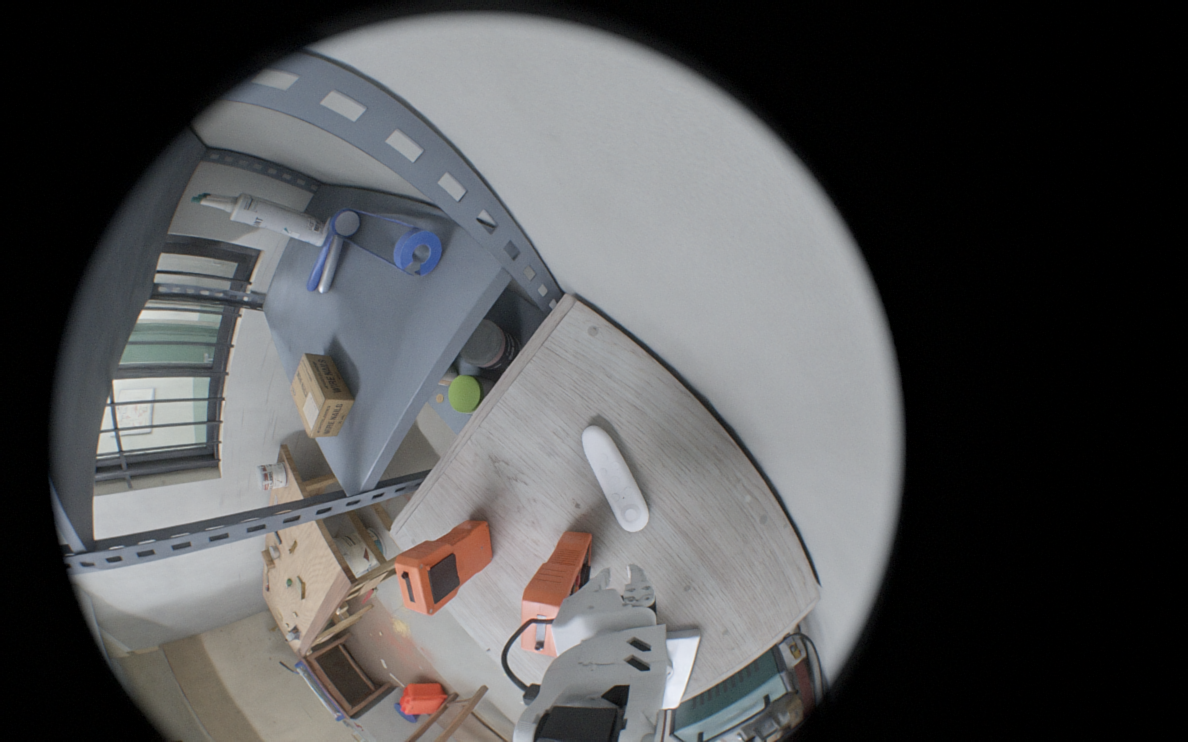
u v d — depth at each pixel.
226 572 1.315
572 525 0.319
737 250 0.055
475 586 0.401
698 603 0.234
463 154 0.121
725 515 0.222
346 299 0.371
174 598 0.940
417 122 0.084
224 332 0.647
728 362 0.134
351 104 0.073
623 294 0.197
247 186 0.324
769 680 0.172
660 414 0.259
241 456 0.952
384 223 0.323
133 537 0.120
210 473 0.884
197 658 1.168
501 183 0.142
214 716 0.794
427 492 0.434
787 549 0.169
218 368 0.709
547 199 0.131
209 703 0.876
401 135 0.117
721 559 0.222
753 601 0.190
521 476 0.350
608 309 0.269
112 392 0.302
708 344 0.143
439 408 0.818
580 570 0.246
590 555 0.308
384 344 0.328
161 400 0.507
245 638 1.784
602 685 0.087
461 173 0.132
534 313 0.645
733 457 0.216
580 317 0.294
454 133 0.096
